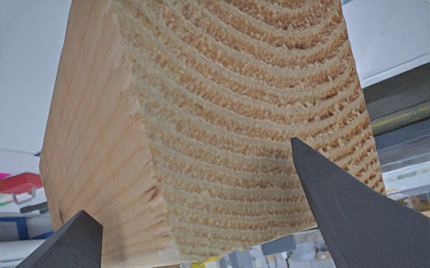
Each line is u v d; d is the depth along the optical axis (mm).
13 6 366
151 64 83
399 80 2307
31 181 862
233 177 91
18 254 2450
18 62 454
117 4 81
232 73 96
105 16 84
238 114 95
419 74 2278
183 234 82
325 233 70
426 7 524
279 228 97
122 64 82
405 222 50
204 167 87
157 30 85
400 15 530
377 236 50
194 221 84
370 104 2651
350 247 51
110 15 82
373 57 646
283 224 99
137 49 82
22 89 515
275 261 7238
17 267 95
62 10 385
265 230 95
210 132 89
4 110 561
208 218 86
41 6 373
